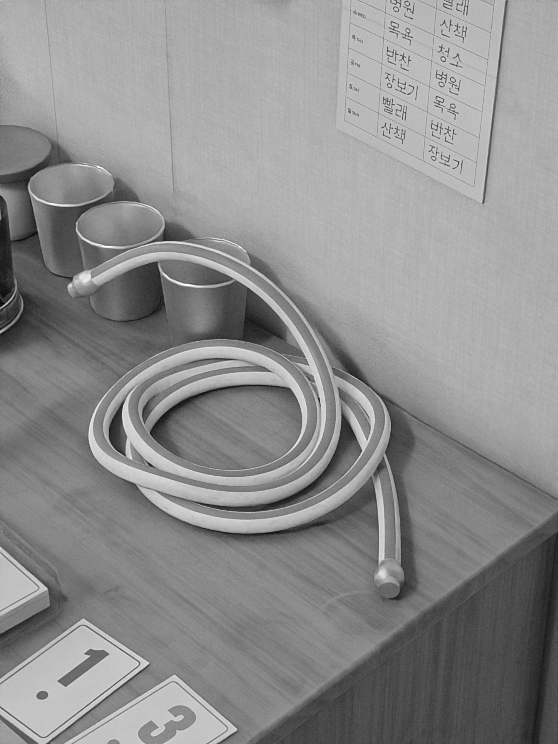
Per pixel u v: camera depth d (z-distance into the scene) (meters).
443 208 1.135
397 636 1.058
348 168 1.187
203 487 1.132
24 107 1.458
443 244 1.150
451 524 1.137
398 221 1.173
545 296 1.100
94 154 1.410
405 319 1.211
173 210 1.362
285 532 1.132
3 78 1.463
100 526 1.138
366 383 1.275
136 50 1.308
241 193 1.288
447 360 1.197
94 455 1.179
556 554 1.200
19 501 1.159
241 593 1.086
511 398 1.165
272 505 1.154
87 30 1.343
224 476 1.152
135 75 1.322
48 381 1.268
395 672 1.093
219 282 1.308
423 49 1.083
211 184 1.311
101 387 1.262
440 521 1.140
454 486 1.169
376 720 1.102
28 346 1.304
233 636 1.055
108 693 1.016
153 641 1.052
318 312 1.281
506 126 1.062
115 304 1.318
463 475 1.178
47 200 1.389
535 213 1.076
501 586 1.148
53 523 1.141
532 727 1.286
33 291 1.365
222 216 1.318
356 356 1.270
